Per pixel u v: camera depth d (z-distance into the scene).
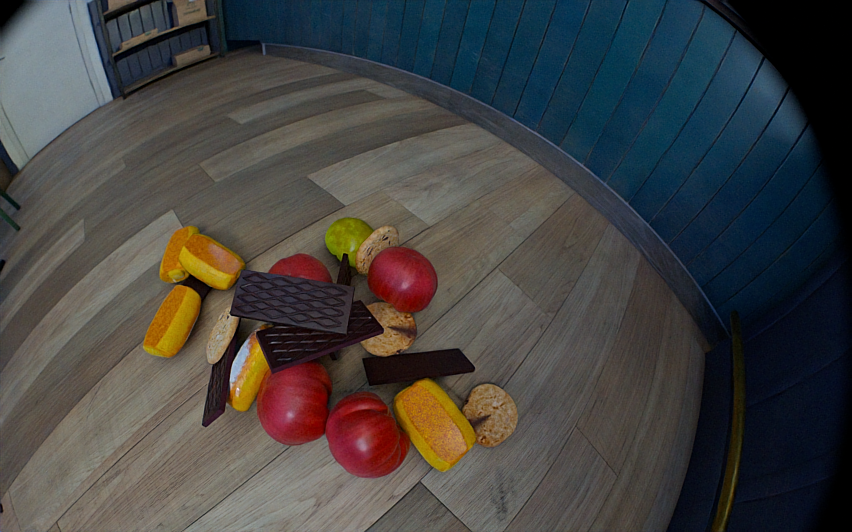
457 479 0.390
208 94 0.962
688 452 0.417
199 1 0.892
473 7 0.509
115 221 0.553
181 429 0.378
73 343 0.402
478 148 0.806
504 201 0.681
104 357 0.403
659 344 0.546
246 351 0.353
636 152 0.510
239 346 0.446
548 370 0.480
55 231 0.534
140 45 0.973
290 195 0.609
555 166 0.789
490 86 0.725
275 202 0.596
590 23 0.322
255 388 0.361
